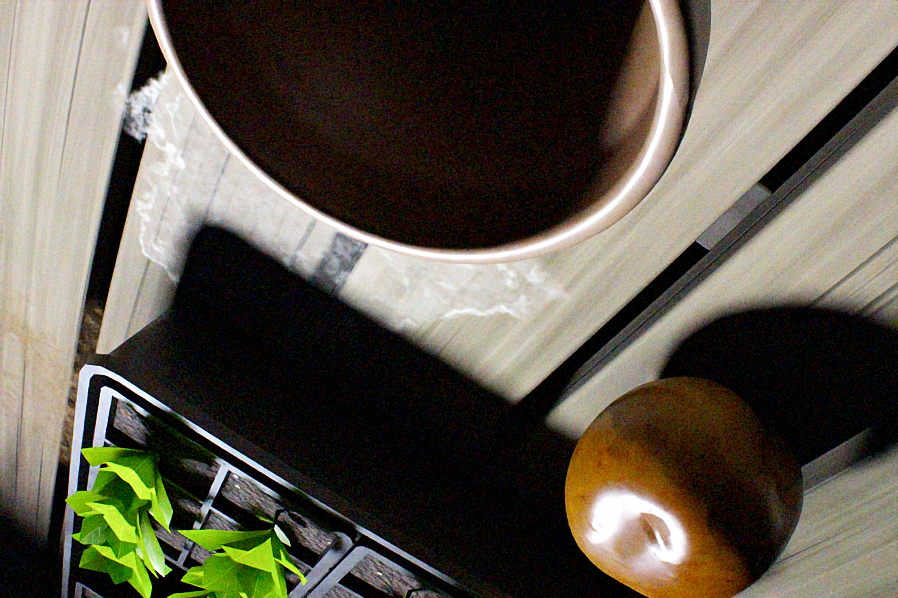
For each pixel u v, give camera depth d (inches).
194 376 17.28
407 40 9.73
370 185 9.15
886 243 11.50
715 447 12.67
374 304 16.41
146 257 18.20
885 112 10.47
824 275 12.26
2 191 18.73
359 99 9.39
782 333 13.26
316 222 15.52
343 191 9.06
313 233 15.74
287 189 8.92
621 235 13.22
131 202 17.19
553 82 9.25
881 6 9.45
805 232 11.92
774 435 14.00
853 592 16.91
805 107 10.71
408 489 17.77
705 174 11.95
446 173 9.18
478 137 9.25
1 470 31.34
